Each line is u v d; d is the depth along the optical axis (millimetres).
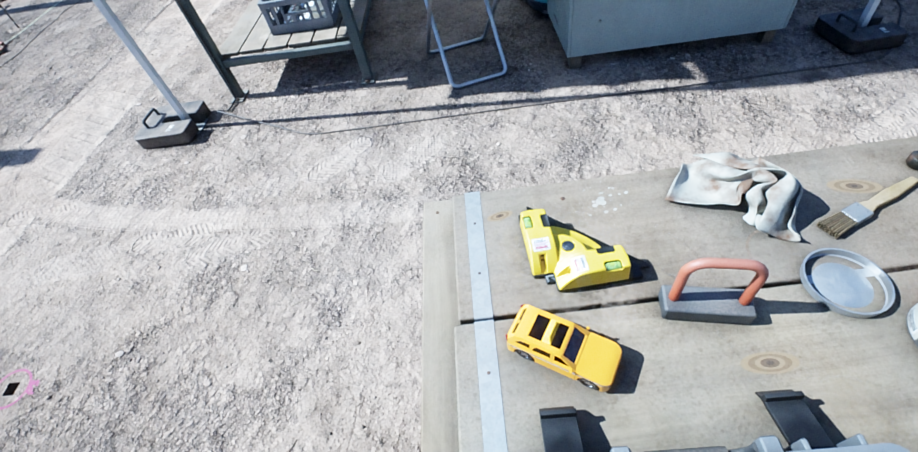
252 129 1893
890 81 1623
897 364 466
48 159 1919
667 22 1769
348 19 1833
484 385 504
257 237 1458
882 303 514
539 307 564
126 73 2406
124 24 2908
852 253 550
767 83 1700
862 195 622
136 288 1369
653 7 1719
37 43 2871
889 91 1586
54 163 1892
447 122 1765
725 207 636
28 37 2970
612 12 1724
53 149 1969
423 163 1613
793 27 1949
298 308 1252
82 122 2102
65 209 1671
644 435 451
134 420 1084
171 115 1934
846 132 1472
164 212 1595
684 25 1784
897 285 526
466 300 583
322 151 1732
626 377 492
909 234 571
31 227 1623
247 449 1008
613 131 1613
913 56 1710
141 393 1130
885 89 1595
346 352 1144
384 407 1038
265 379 1118
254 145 1812
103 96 2256
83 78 2427
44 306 1362
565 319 501
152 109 1916
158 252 1463
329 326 1202
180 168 1764
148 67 1719
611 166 1492
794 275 551
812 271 552
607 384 463
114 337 1256
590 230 637
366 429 1008
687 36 1821
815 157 681
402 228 1412
